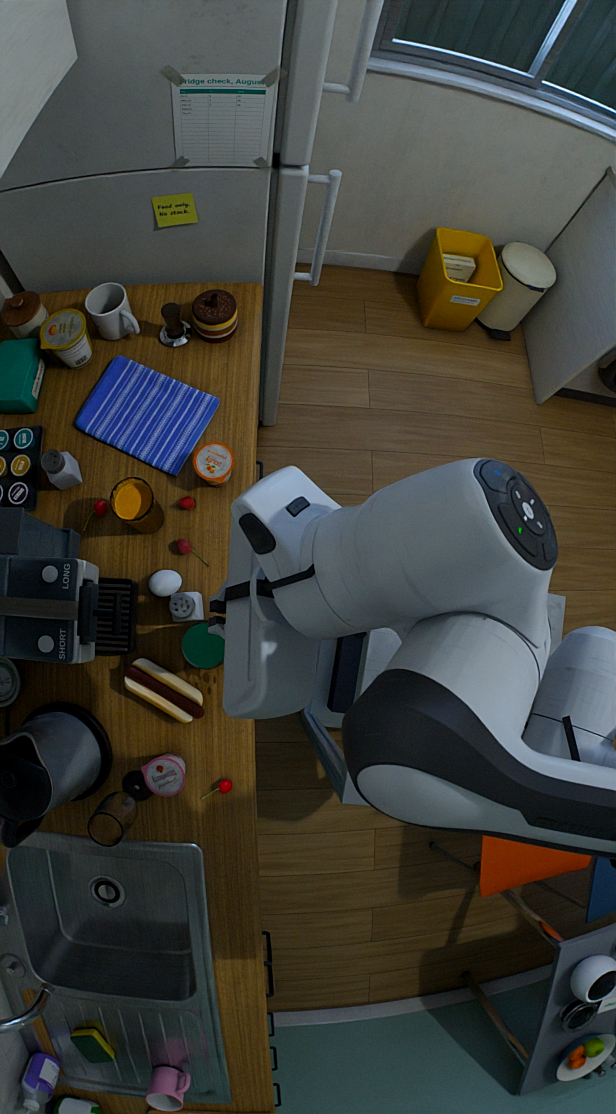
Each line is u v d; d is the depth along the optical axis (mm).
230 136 569
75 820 768
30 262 800
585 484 1983
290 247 859
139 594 836
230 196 709
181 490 867
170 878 928
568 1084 913
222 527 868
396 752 234
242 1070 718
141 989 753
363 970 1609
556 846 231
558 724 498
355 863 1671
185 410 875
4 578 557
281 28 375
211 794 807
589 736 477
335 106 1123
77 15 296
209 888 782
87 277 887
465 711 237
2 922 689
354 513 313
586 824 208
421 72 947
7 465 829
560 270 1672
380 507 286
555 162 1249
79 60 374
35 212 664
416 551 264
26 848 815
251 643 400
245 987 757
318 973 1587
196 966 750
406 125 1190
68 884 893
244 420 897
